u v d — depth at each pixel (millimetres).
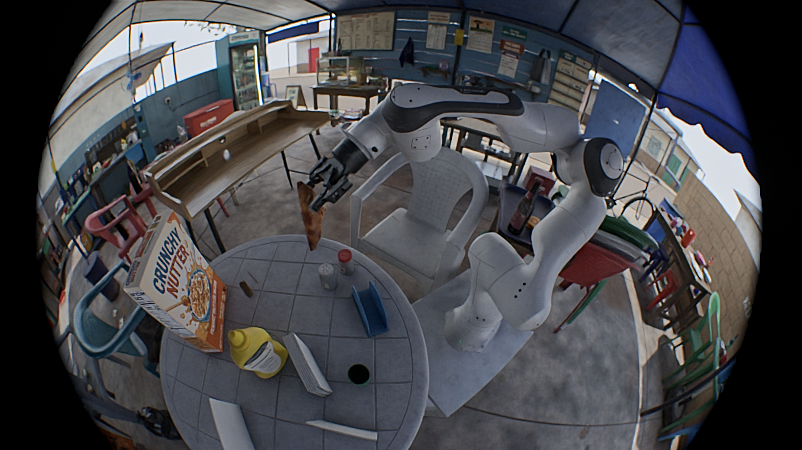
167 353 310
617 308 1241
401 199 2086
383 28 2239
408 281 1431
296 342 346
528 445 635
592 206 343
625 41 754
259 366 323
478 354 621
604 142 274
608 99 1551
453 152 1070
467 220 887
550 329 1175
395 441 306
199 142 918
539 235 401
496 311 498
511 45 1804
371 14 2136
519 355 1060
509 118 328
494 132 1810
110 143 995
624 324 1112
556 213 396
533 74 1875
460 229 856
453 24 1917
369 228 1766
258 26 2397
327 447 278
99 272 577
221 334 405
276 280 565
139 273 189
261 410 307
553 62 1690
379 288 586
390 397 380
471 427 767
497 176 2110
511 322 387
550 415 746
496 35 1804
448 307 751
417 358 452
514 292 386
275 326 466
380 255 1083
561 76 1736
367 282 597
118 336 247
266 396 335
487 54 2011
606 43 1015
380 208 1962
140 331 475
